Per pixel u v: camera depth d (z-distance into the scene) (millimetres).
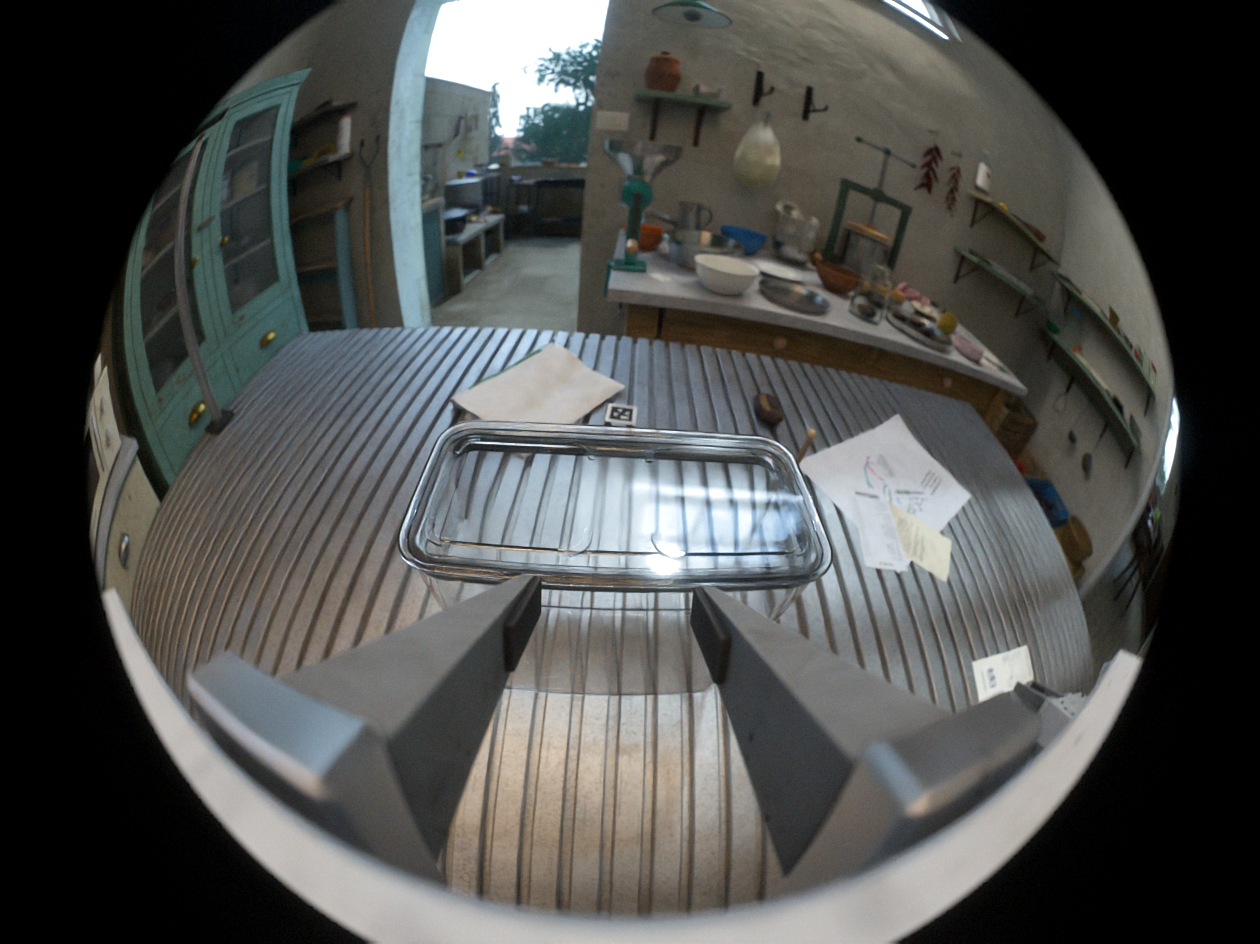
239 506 363
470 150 3570
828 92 937
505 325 2568
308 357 640
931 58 569
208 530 322
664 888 174
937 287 1457
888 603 388
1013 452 1693
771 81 950
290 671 247
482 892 154
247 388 552
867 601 390
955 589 393
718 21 651
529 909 145
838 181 1212
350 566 348
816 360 1024
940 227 1248
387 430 504
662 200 1342
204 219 425
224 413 474
